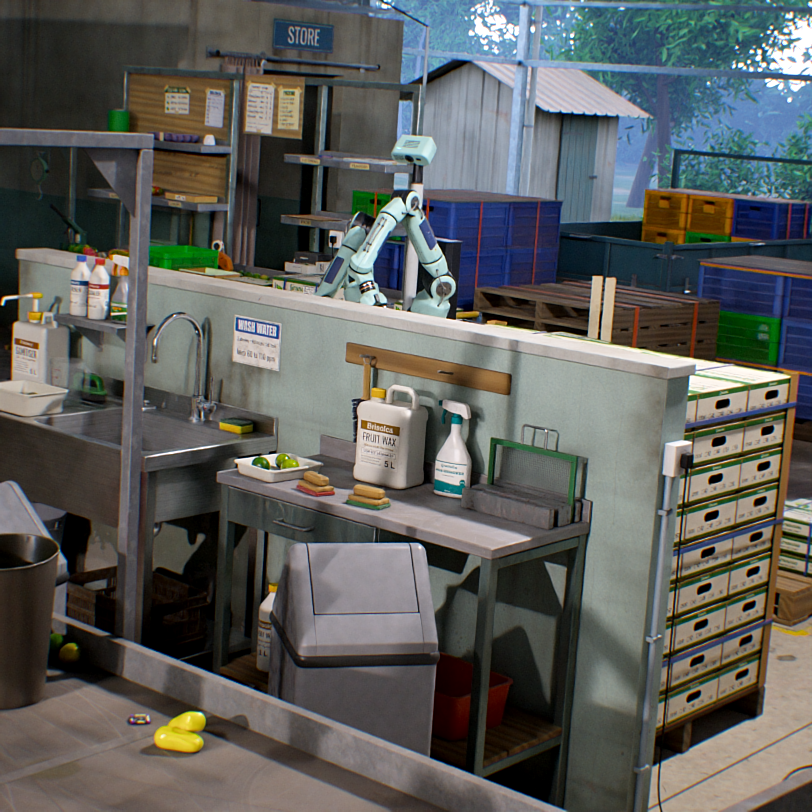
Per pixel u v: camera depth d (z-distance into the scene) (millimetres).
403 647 4038
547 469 4577
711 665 5251
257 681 4845
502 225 10646
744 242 12612
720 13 25583
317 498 4621
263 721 3253
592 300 8117
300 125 9354
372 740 3082
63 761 3063
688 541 5022
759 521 5355
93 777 3004
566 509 4506
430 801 2994
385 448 4795
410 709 4073
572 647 4619
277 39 11804
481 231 10481
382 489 4564
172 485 5054
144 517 4956
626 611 4529
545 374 4630
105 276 5638
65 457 5143
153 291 5632
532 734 4590
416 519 4469
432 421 4904
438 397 4881
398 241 9047
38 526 4501
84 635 3584
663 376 4374
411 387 4944
